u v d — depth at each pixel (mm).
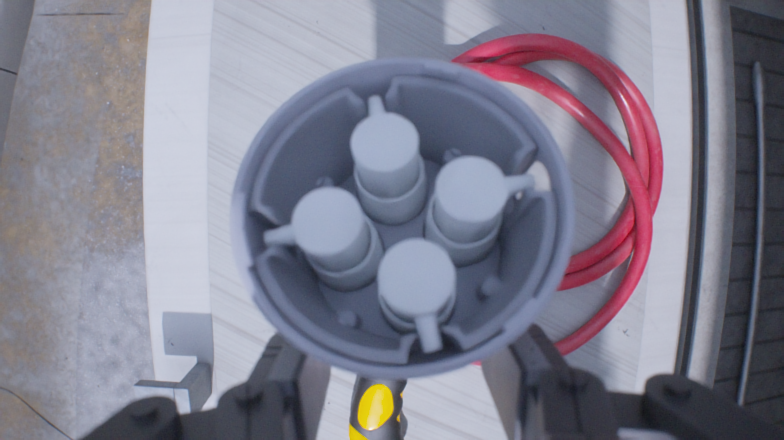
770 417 416
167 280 327
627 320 364
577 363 362
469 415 356
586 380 69
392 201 104
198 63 317
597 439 50
